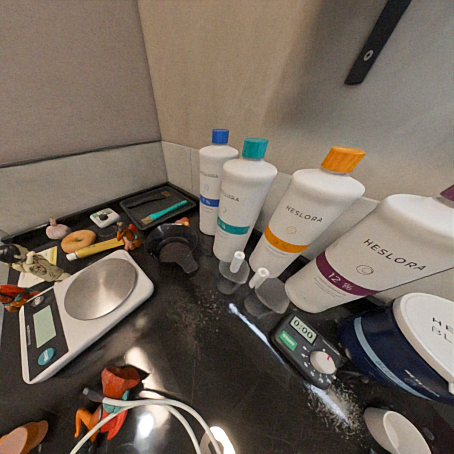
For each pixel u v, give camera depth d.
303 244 0.203
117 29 0.292
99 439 0.152
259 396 0.177
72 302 0.227
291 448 0.148
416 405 0.168
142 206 0.504
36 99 0.275
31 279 0.293
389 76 0.136
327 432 0.155
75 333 0.204
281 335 0.206
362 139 0.171
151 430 0.157
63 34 0.254
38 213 0.374
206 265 0.326
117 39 0.300
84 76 0.300
